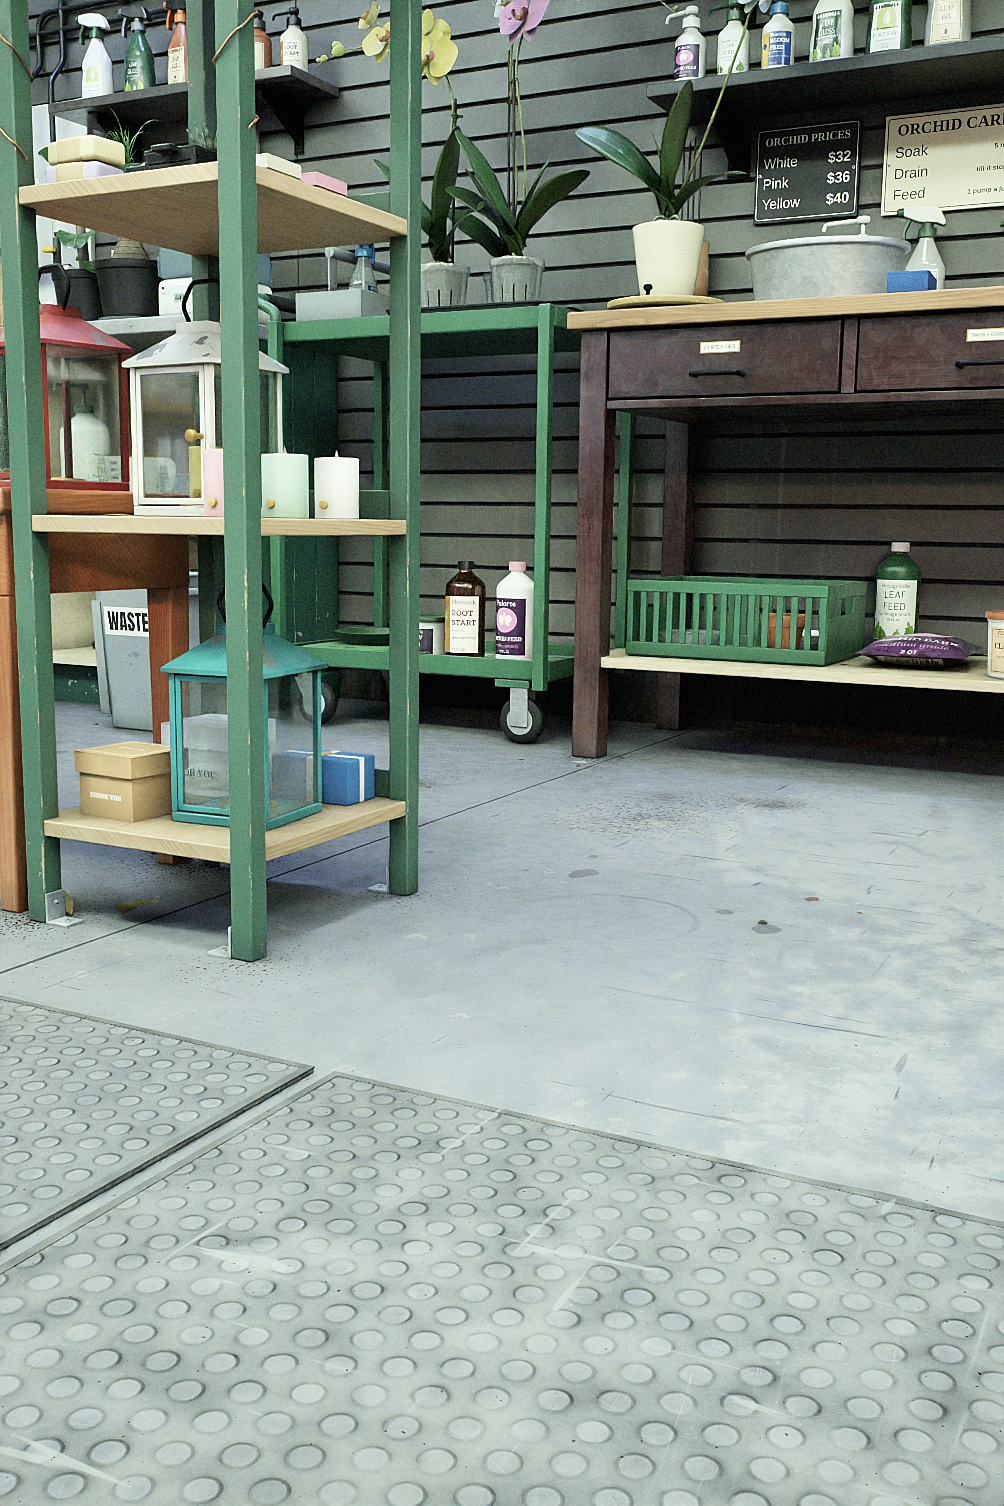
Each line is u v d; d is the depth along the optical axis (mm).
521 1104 1145
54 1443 711
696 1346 802
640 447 3244
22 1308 832
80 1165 1016
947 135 2840
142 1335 806
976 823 2254
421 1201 969
